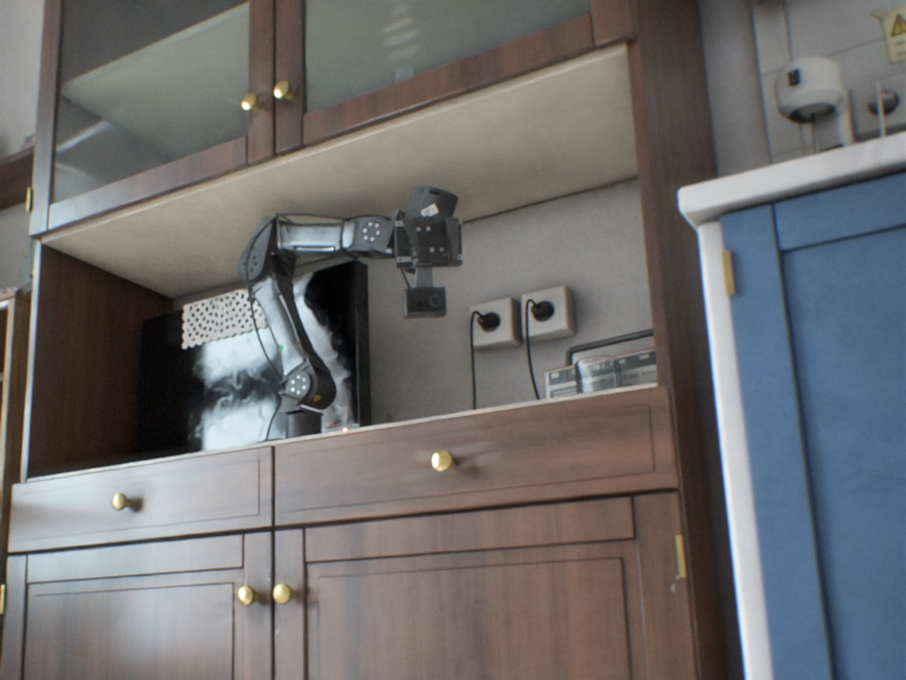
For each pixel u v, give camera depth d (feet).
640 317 5.927
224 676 5.344
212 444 6.787
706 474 4.649
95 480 6.146
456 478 4.815
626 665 4.229
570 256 6.248
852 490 3.374
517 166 5.946
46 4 7.399
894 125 5.221
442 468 4.769
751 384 3.595
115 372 7.382
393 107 5.469
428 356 6.661
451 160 5.877
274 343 6.633
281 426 6.463
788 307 3.602
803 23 5.717
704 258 3.848
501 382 6.334
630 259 6.032
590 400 4.533
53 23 7.306
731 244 3.732
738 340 3.650
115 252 7.136
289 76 5.931
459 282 6.644
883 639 3.241
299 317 6.187
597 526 4.404
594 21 4.902
